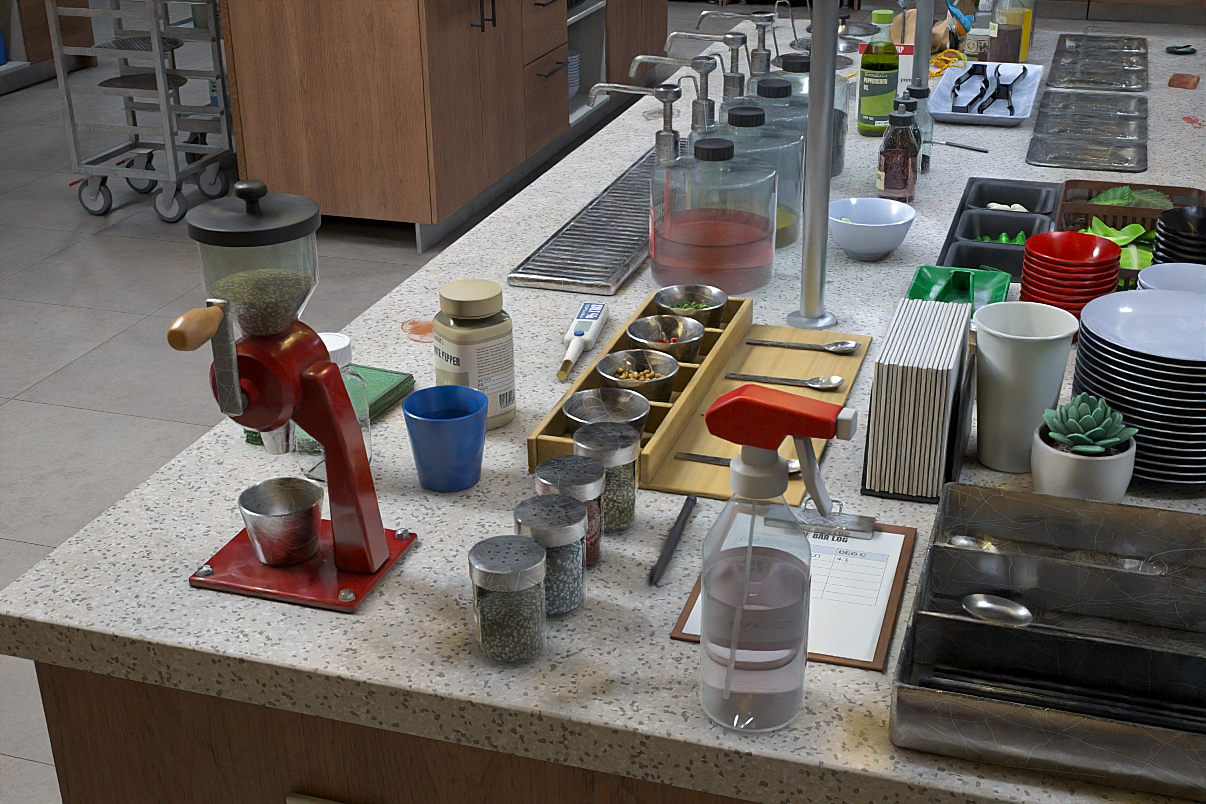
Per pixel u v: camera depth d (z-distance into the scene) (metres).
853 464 1.375
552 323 1.705
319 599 1.161
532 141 5.383
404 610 1.159
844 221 1.850
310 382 1.134
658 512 1.297
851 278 1.828
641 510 1.301
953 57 2.887
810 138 1.608
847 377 1.541
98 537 1.269
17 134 6.184
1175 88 2.723
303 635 1.129
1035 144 2.372
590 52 6.128
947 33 3.011
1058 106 2.686
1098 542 1.212
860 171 2.255
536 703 1.048
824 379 1.525
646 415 1.366
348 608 1.153
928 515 1.286
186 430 3.578
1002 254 1.939
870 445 1.300
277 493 1.237
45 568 1.224
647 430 1.427
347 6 4.479
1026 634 1.043
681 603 1.163
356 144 4.653
